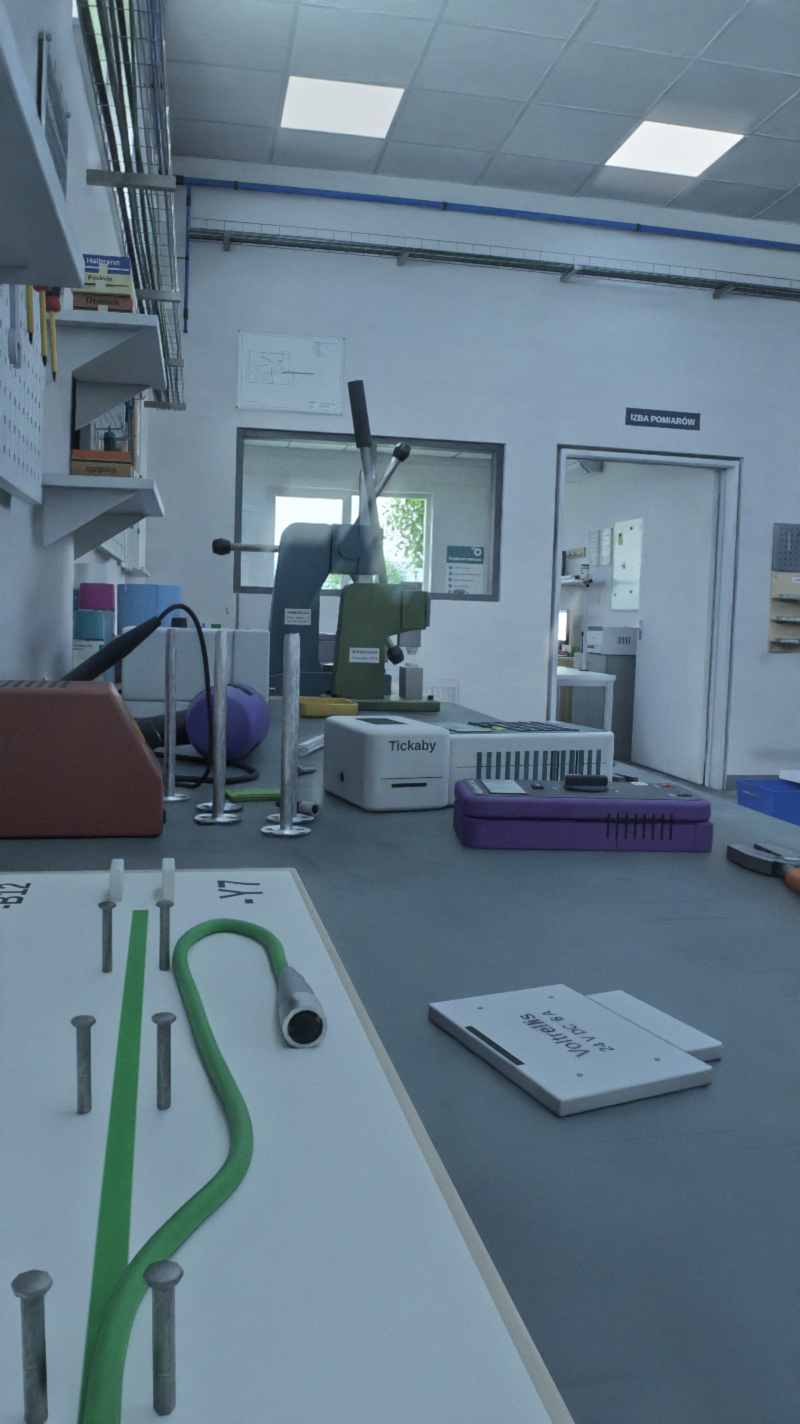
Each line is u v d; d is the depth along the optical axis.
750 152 5.554
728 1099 0.341
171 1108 0.298
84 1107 0.292
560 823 0.715
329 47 4.657
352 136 5.547
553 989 0.424
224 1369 0.192
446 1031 0.394
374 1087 0.316
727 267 6.489
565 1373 0.211
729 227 6.467
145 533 5.991
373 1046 0.348
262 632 1.464
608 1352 0.218
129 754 0.706
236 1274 0.222
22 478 1.515
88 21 1.935
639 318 6.416
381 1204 0.252
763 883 0.636
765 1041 0.390
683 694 7.204
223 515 6.075
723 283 6.326
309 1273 0.223
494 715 6.480
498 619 6.429
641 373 6.450
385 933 0.515
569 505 10.191
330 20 4.433
